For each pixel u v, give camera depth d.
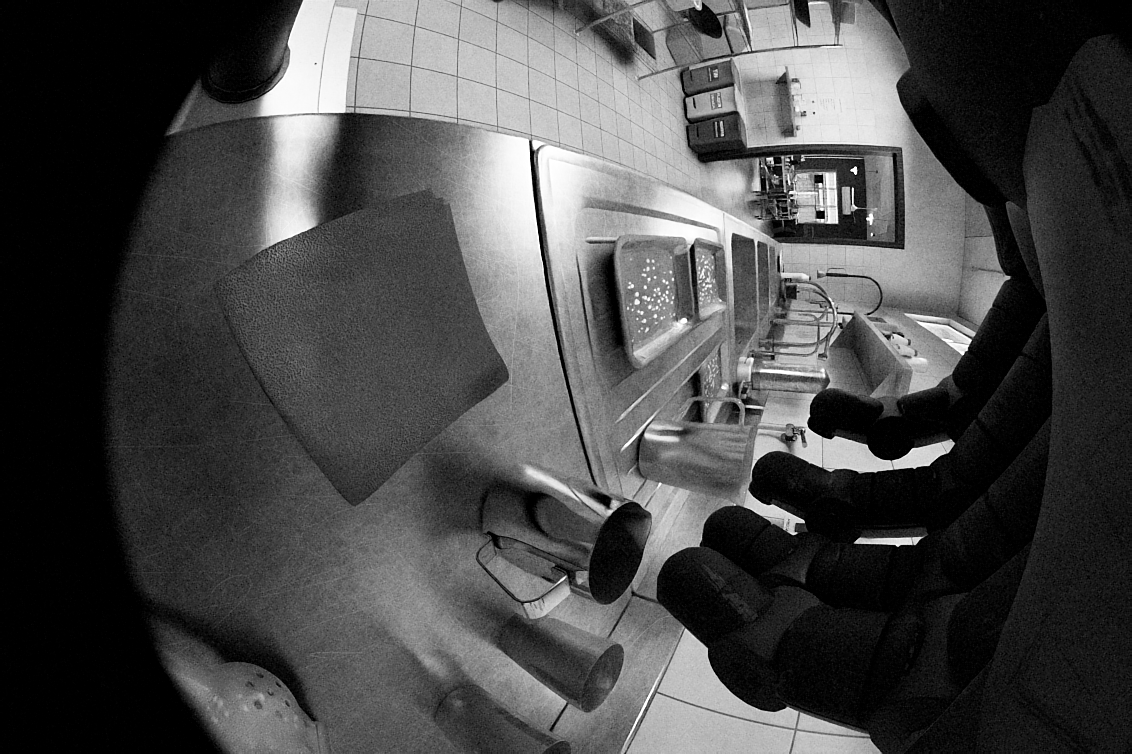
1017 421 0.058
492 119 0.817
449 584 0.173
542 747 0.126
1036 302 0.062
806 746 0.229
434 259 0.141
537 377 0.258
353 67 0.277
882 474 0.101
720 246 0.696
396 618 0.128
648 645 0.381
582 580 0.167
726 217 0.795
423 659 0.138
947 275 2.477
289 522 0.077
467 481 0.195
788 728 0.257
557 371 0.281
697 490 0.442
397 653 0.121
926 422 0.102
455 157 0.142
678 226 0.517
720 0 1.653
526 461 0.252
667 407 0.551
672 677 0.346
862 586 0.070
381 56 0.329
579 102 1.206
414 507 0.154
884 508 0.092
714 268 0.733
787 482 0.117
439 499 0.173
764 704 0.052
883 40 1.490
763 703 0.052
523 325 0.236
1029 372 0.056
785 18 1.716
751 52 1.275
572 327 0.294
